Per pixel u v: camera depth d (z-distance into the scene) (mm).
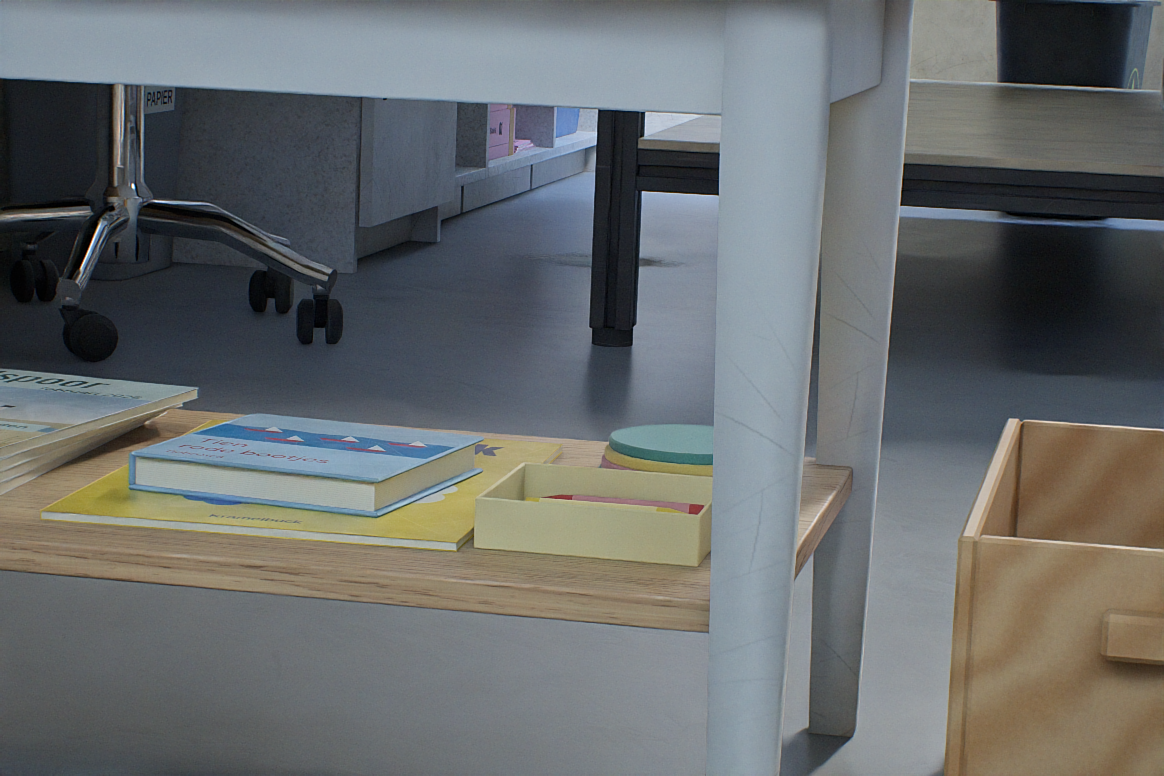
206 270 3730
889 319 1629
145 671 1728
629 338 3186
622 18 1242
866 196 1591
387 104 3789
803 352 1245
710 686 1272
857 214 1594
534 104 1256
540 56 1252
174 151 3707
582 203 4878
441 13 1259
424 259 3953
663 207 4864
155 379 2828
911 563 2119
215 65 1284
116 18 1291
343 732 1614
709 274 3910
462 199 4619
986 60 8524
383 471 1417
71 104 3543
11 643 1782
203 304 3397
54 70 1301
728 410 1249
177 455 1438
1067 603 1334
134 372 2867
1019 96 4399
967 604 1344
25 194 3579
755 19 1218
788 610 1279
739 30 1220
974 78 8540
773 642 1262
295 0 1272
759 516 1254
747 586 1261
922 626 1922
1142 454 1666
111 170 3121
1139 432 1665
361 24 1267
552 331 3285
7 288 3471
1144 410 2881
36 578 1959
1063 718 1343
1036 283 3958
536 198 4936
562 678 1751
